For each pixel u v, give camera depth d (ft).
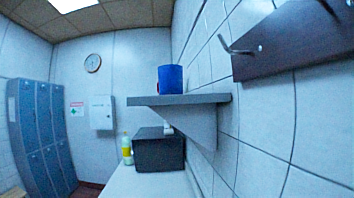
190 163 2.810
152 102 0.923
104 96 5.214
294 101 0.433
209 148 1.289
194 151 2.399
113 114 5.476
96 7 3.729
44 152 3.287
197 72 2.004
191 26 2.150
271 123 0.584
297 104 0.414
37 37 3.657
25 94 2.587
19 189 1.370
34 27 2.964
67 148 5.073
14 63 2.366
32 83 2.984
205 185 1.701
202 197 1.711
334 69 0.214
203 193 1.781
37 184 2.216
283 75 0.490
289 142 0.447
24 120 2.449
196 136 1.274
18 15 1.602
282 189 0.425
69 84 5.412
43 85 3.696
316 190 0.221
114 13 4.437
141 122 5.880
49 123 3.992
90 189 5.177
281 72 0.484
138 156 3.000
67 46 5.397
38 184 2.272
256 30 0.559
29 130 2.655
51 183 3.075
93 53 5.490
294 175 0.373
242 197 0.764
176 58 4.500
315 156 0.285
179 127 1.255
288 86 0.464
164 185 2.476
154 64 6.023
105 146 5.608
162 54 6.082
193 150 2.481
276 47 0.448
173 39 5.214
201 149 1.933
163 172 3.066
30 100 2.874
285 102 0.487
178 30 3.707
